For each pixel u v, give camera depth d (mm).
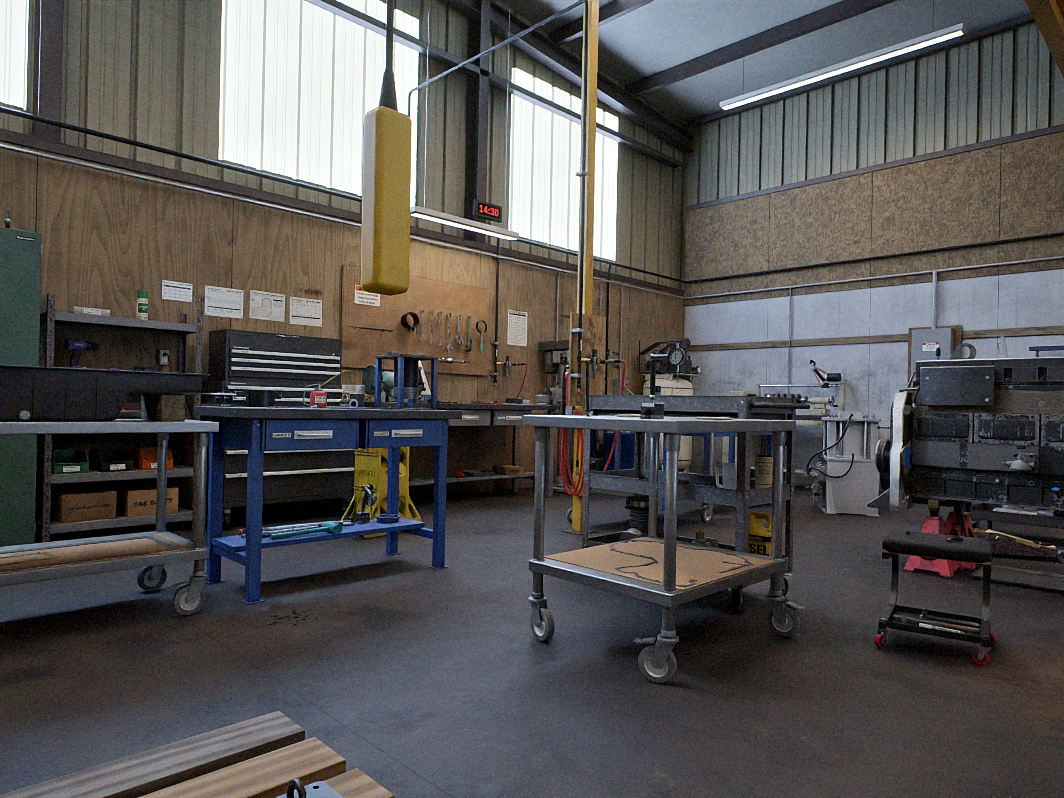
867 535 5100
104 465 4386
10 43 4451
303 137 5849
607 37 7896
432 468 6591
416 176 6694
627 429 2339
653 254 9382
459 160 7028
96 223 4625
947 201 7281
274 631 2702
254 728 1609
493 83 7268
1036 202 6736
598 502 6555
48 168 4434
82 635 2610
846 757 1812
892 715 2070
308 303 5687
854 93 8179
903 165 7589
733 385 9004
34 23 4539
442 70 6857
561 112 7949
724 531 5139
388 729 1912
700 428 2297
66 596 3113
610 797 1603
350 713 2006
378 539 4560
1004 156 6929
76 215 4545
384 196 1010
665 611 2255
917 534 2825
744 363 8900
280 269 5518
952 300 7243
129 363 4774
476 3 7015
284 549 4192
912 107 7731
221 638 2610
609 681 2281
